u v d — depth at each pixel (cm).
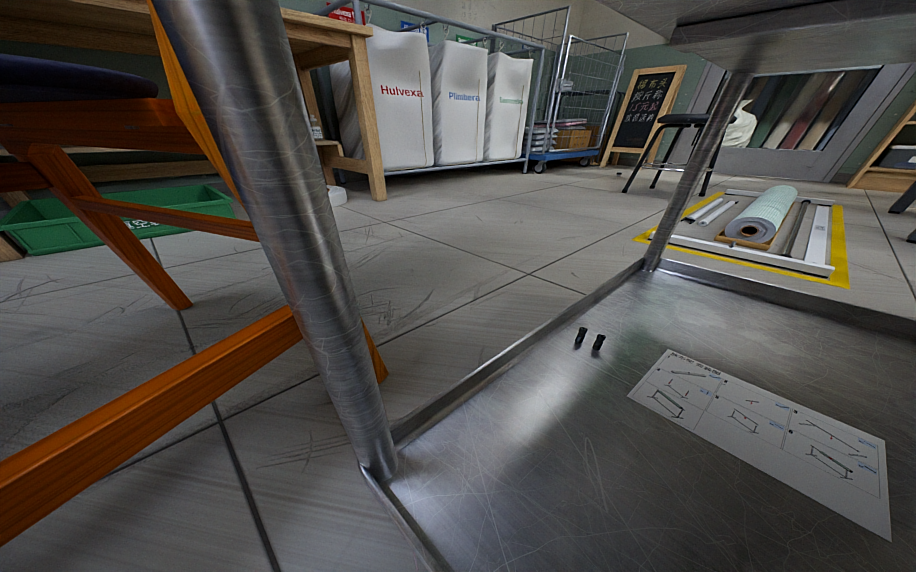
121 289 63.8
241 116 6.8
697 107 222.3
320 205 8.9
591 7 239.3
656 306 40.8
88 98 20.6
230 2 5.8
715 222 112.2
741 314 39.2
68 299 60.1
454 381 41.7
